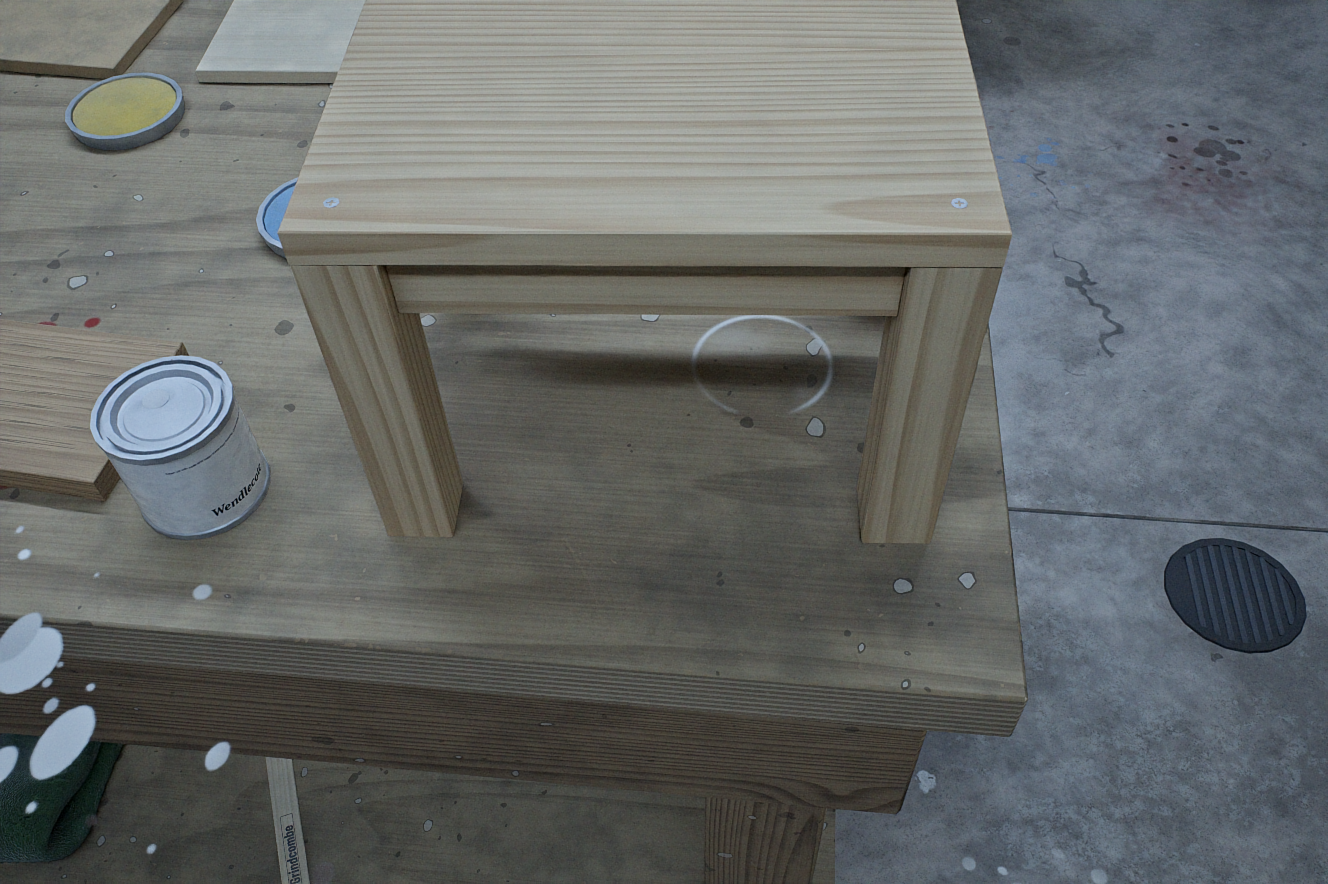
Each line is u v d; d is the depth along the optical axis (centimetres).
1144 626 157.8
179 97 92.1
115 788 126.0
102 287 79.8
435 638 61.3
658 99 54.0
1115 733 148.0
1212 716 149.1
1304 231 208.3
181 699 71.1
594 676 61.0
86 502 67.8
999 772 145.1
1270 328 193.1
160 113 90.6
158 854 121.2
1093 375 187.5
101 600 63.4
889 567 63.4
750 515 65.9
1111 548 166.0
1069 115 232.5
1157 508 170.3
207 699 70.7
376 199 49.8
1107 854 138.3
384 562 64.5
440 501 62.9
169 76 96.2
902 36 56.8
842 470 67.8
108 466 67.6
